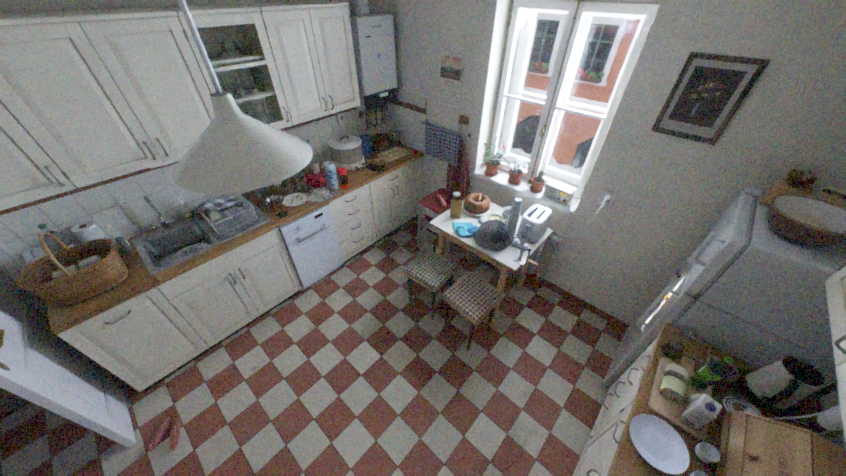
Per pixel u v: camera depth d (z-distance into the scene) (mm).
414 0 2436
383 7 2671
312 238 2586
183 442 1956
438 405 2125
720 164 1667
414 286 2941
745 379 1367
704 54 1497
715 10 1423
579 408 2115
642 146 1869
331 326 2602
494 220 2250
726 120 1555
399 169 3049
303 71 2198
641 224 2090
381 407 2114
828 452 1045
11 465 1868
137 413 2085
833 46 1261
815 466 1015
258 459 1887
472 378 2269
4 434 1993
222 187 679
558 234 2574
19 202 1493
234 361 2365
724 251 1325
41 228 1739
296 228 2415
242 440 1964
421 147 3181
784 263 1212
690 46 1531
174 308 2013
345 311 2719
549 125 2344
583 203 2296
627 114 1843
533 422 2047
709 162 1694
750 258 1277
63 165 1544
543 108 2313
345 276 3037
